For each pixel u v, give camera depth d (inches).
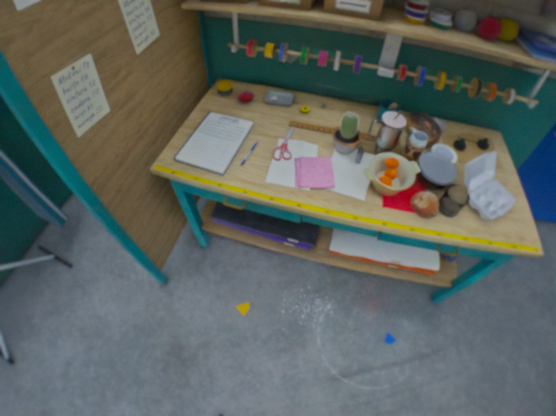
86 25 27.60
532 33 34.32
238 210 57.27
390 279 58.21
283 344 48.77
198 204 72.82
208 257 62.19
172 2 42.06
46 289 52.65
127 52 35.19
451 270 50.19
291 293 56.52
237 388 42.54
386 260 49.80
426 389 40.99
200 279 58.24
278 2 38.66
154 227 49.98
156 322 50.66
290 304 54.76
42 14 22.09
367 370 44.63
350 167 42.71
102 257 60.18
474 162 35.47
